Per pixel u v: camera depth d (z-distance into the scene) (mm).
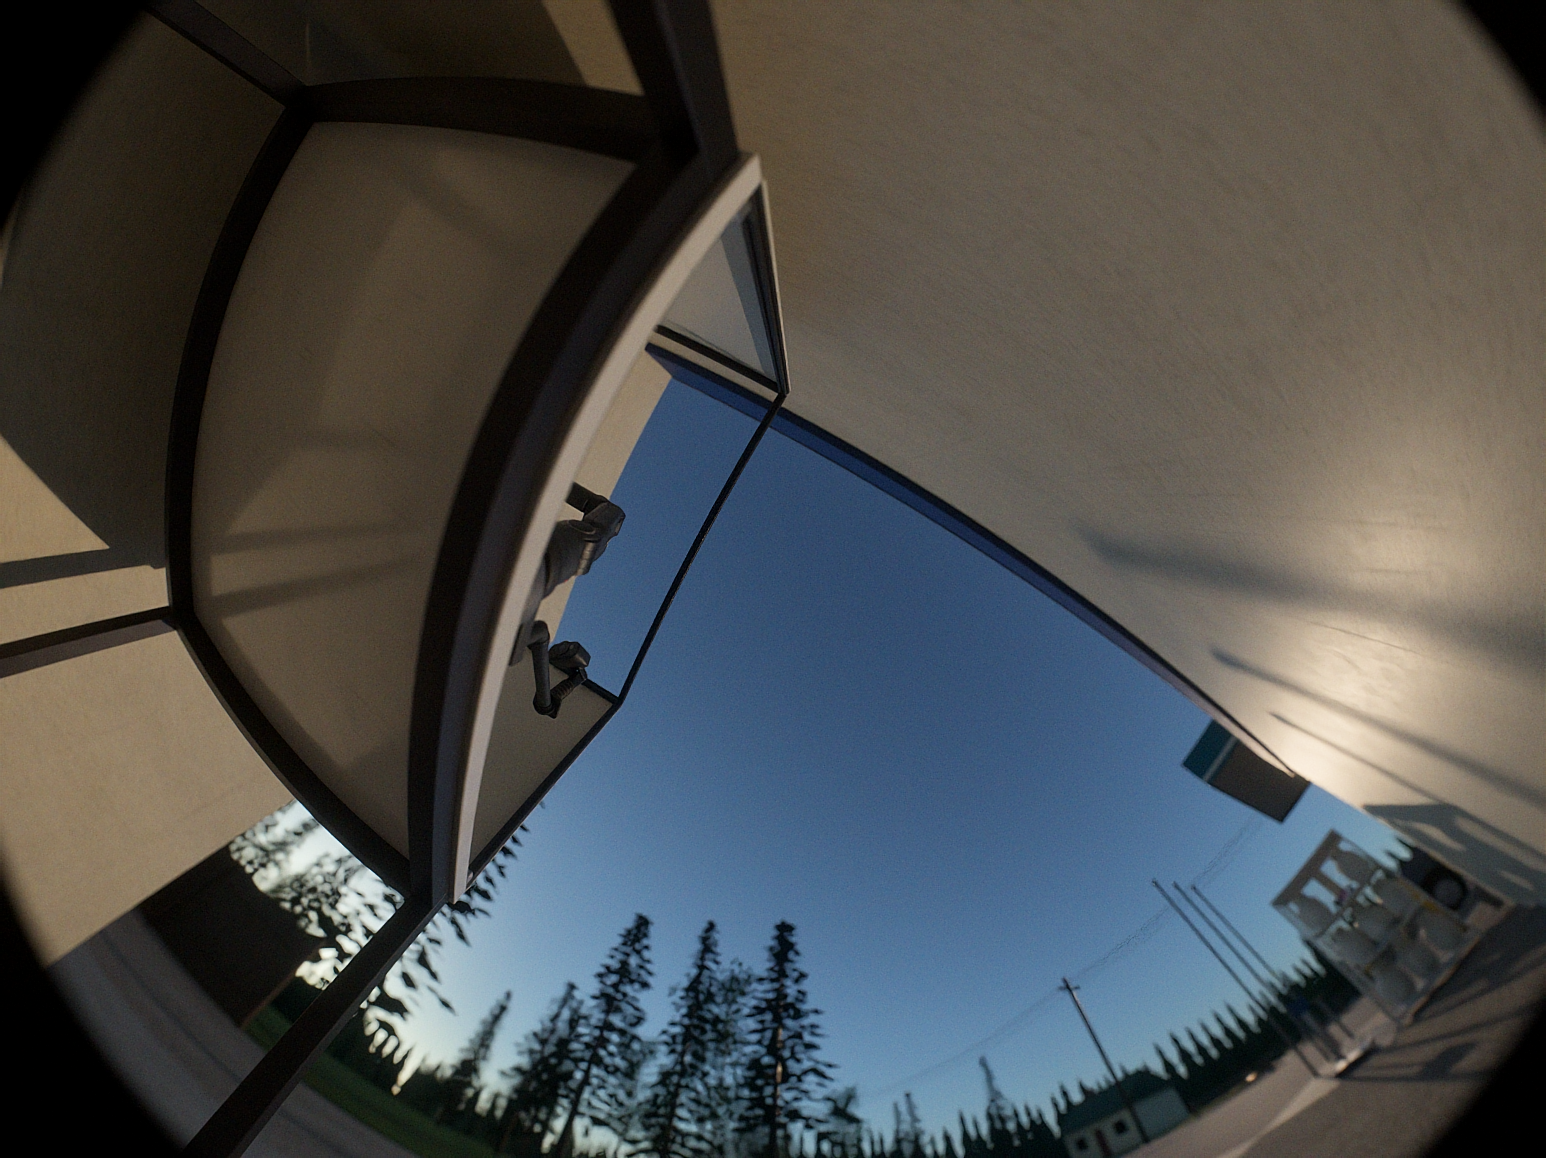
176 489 209
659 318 259
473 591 230
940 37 142
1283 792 4661
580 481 1930
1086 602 2003
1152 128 128
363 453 242
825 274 566
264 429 231
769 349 618
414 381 233
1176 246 199
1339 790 1481
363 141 175
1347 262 98
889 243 419
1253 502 389
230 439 230
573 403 241
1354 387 156
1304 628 512
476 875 402
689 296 583
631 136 176
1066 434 626
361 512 251
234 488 241
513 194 208
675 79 121
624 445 2194
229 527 250
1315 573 374
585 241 185
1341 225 84
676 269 235
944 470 1372
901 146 262
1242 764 4402
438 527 254
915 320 574
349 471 244
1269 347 205
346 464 243
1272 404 248
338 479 245
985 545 2140
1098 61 108
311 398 230
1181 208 167
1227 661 1122
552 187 209
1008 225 295
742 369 885
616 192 180
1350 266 98
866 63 185
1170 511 595
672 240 220
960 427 912
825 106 245
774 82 231
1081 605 2007
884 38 157
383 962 199
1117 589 1363
